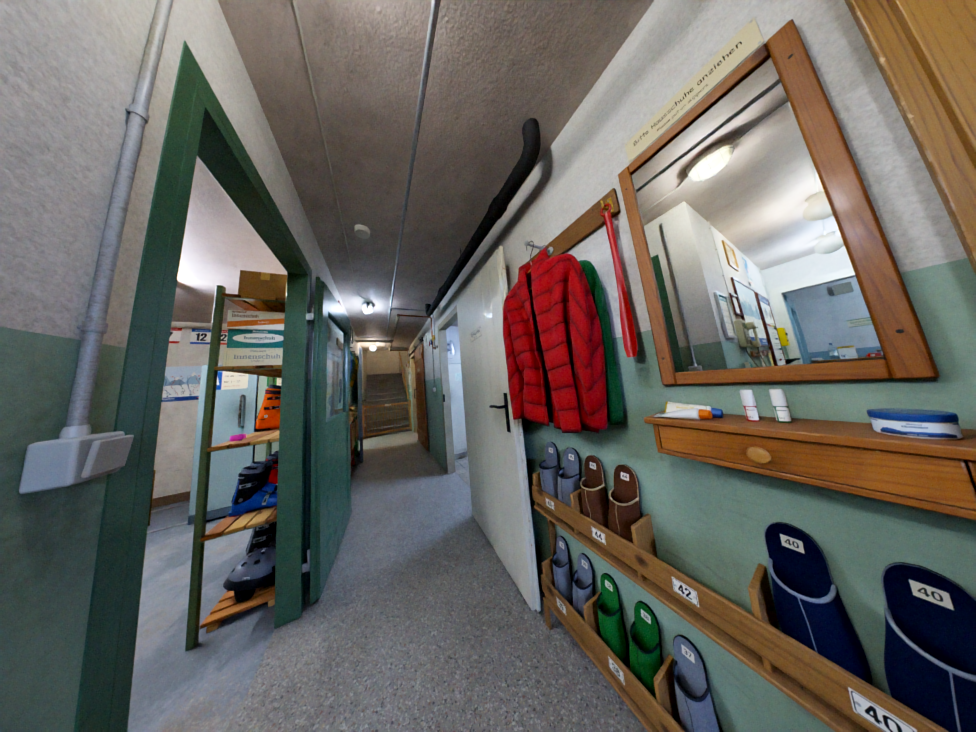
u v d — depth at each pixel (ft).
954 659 0.933
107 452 0.945
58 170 0.911
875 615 1.140
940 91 0.832
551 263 2.654
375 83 2.472
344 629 3.227
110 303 1.100
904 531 1.075
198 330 9.039
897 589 1.065
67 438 0.889
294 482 3.716
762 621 1.293
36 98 0.846
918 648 0.935
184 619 3.525
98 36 1.038
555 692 2.378
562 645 2.810
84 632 0.961
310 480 4.266
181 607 3.745
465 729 2.167
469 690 2.458
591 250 2.769
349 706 2.396
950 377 0.981
